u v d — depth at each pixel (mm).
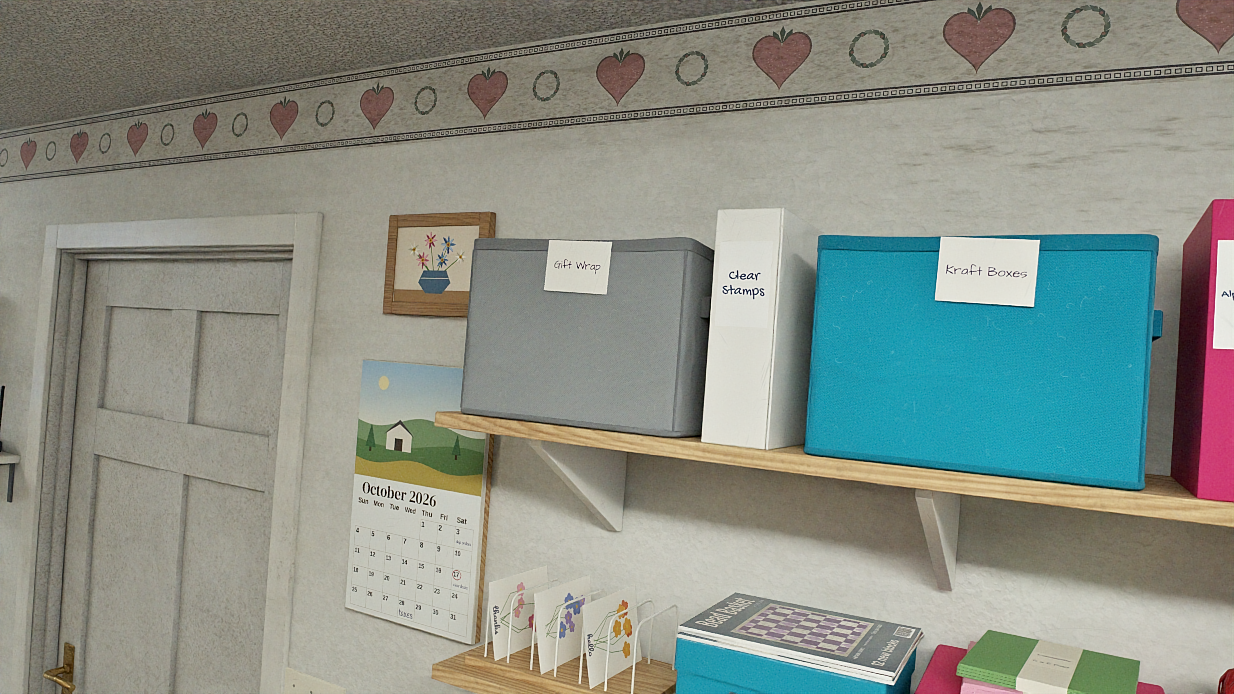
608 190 1256
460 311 1358
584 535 1241
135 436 1905
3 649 2045
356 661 1450
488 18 1259
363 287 1492
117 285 1977
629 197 1238
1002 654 854
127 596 1912
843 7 1095
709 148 1179
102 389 2000
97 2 1283
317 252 1546
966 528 987
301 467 1540
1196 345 739
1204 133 891
